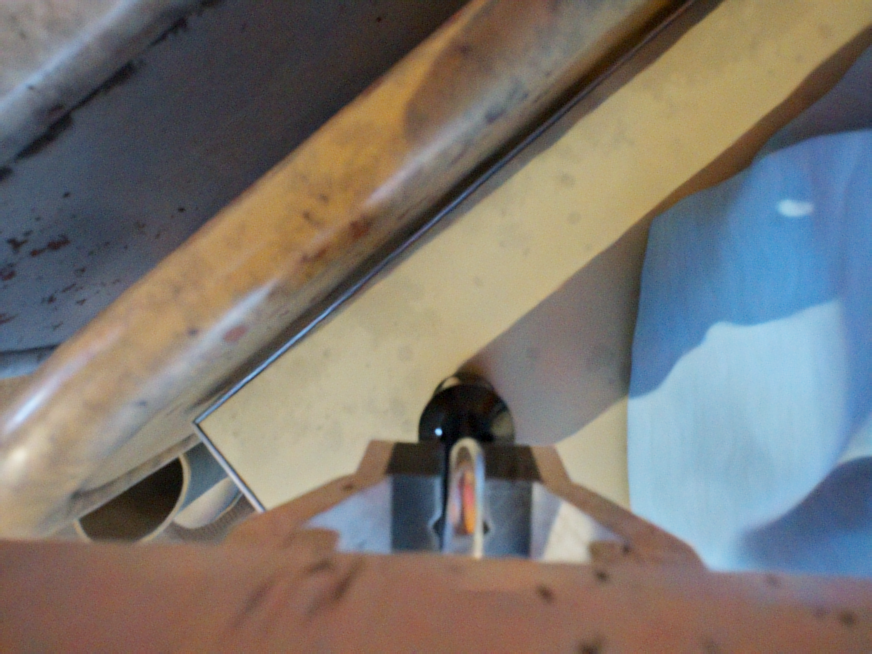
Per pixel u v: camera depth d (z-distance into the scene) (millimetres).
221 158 172
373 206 93
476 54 88
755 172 107
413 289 148
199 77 130
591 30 95
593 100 150
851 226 110
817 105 141
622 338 146
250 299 91
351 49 173
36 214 130
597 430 144
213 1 114
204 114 145
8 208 121
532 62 92
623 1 95
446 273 148
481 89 90
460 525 67
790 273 106
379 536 77
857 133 109
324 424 146
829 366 107
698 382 124
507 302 147
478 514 68
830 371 107
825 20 150
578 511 68
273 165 205
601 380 145
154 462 191
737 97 149
